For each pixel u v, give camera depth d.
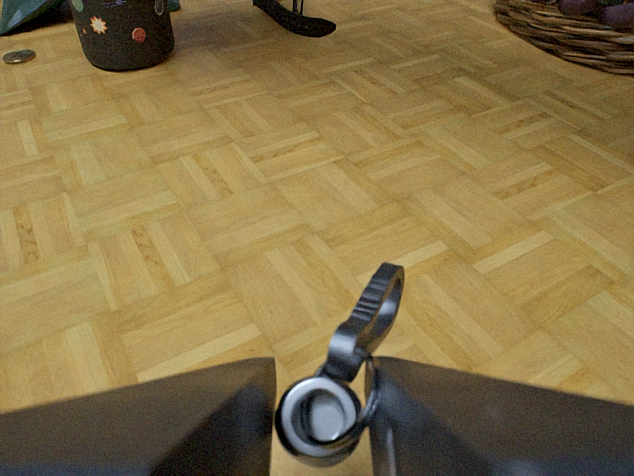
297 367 0.186
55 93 0.347
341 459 0.103
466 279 0.219
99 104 0.335
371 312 0.112
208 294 0.212
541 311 0.206
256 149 0.294
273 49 0.404
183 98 0.341
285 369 0.185
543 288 0.215
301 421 0.100
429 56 0.396
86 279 0.217
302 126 0.314
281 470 0.158
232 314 0.204
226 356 0.189
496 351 0.191
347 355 0.101
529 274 0.221
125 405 0.053
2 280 0.216
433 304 0.208
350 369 0.110
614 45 0.359
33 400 0.174
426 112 0.328
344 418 0.100
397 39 0.421
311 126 0.314
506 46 0.413
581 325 0.200
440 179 0.273
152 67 0.378
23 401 0.174
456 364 0.187
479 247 0.234
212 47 0.406
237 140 0.301
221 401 0.056
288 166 0.281
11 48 0.407
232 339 0.195
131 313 0.204
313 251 0.231
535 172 0.279
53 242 0.235
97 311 0.204
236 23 0.447
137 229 0.242
